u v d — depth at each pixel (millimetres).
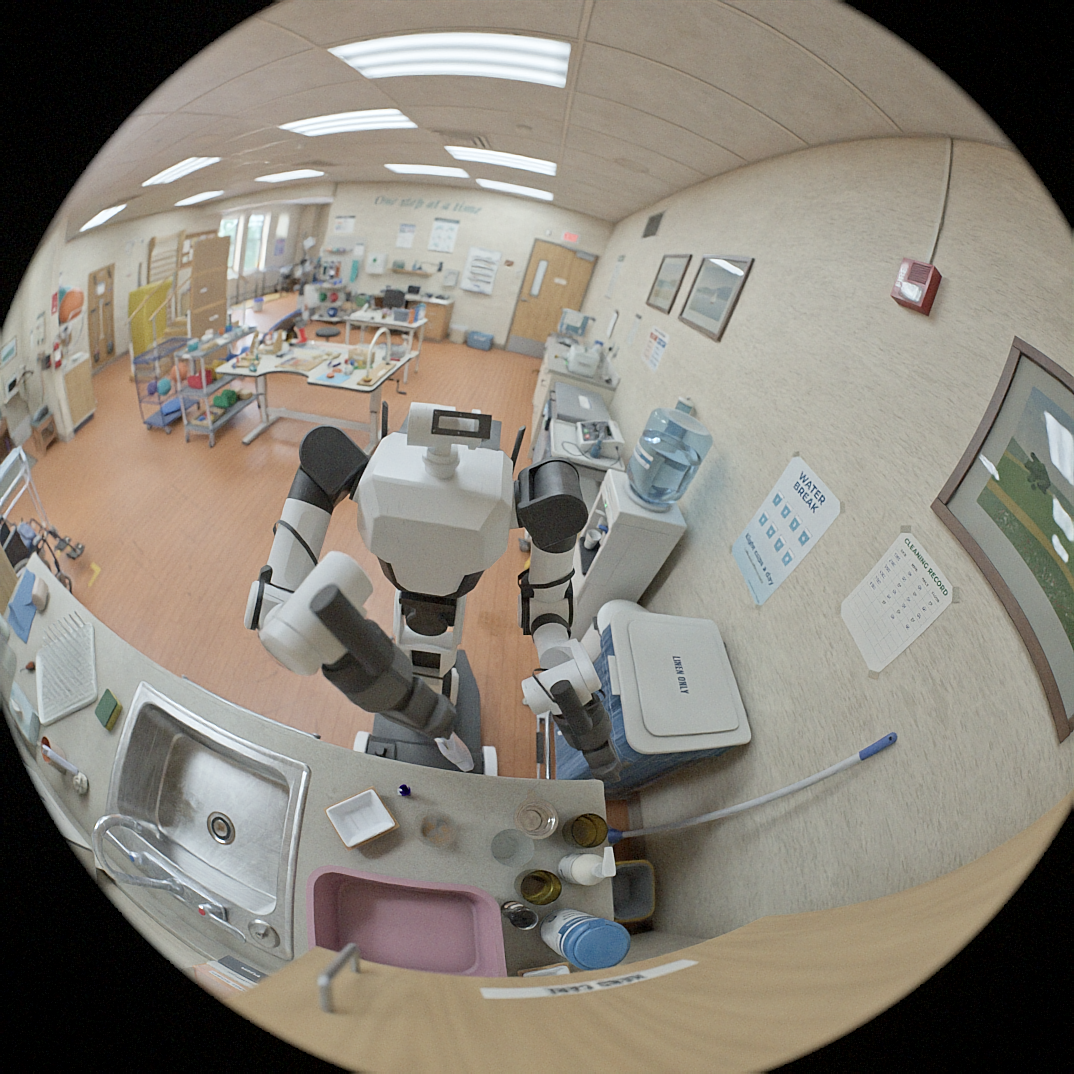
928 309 469
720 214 1561
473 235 4892
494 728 1533
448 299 5477
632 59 583
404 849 466
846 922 85
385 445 589
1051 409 171
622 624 1059
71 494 1035
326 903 282
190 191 1648
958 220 261
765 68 357
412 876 425
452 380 4494
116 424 1804
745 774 850
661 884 927
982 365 349
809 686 758
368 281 5183
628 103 999
